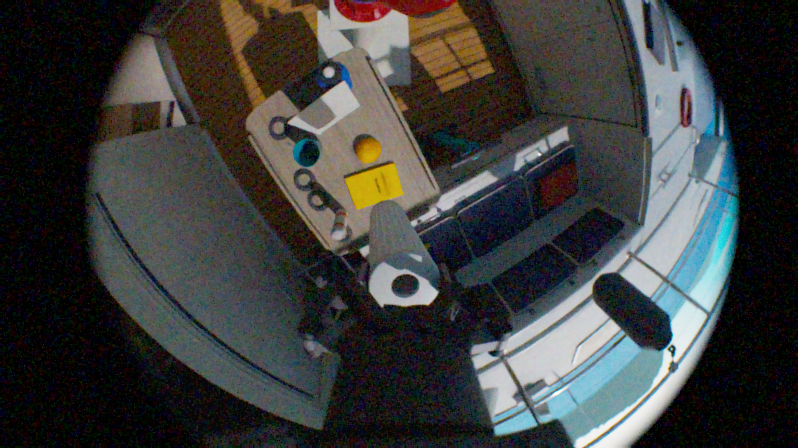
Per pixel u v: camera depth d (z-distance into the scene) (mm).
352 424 51
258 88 1046
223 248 916
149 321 351
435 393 62
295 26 951
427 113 1323
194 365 424
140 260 424
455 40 1166
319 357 1144
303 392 835
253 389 590
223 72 939
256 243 1208
